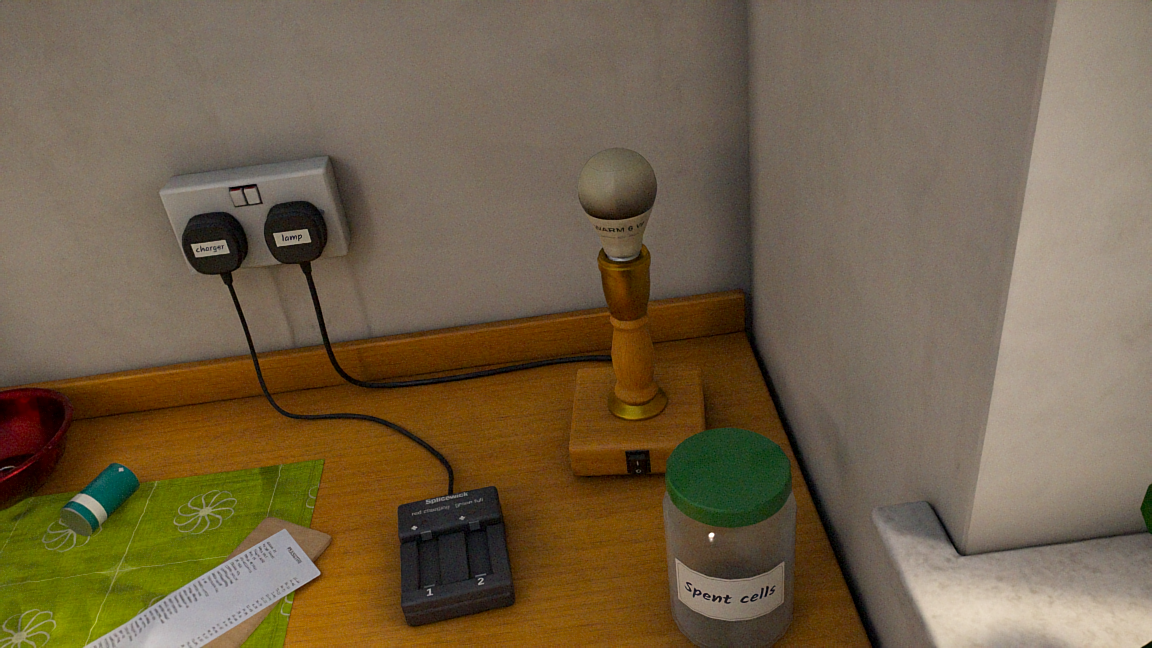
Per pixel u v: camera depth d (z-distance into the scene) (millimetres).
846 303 626
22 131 816
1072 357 418
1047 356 416
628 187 685
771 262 840
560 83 826
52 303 910
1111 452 451
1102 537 480
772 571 605
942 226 451
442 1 781
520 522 777
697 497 587
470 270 922
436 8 784
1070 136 359
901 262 513
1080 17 334
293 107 821
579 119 845
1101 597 449
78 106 808
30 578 785
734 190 894
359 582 742
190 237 816
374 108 827
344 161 852
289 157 846
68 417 877
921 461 523
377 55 802
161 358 952
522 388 929
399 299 934
